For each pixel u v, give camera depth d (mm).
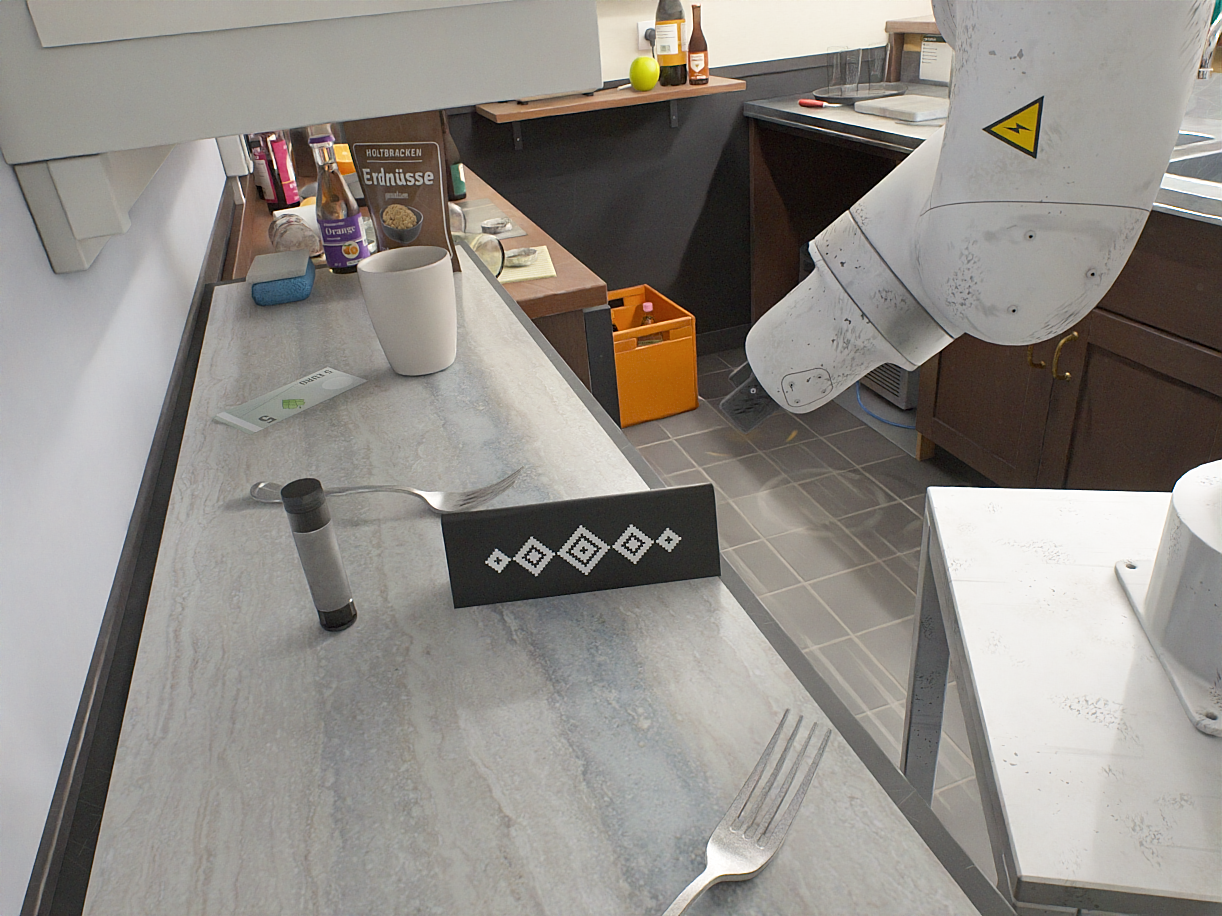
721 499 2458
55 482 479
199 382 831
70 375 546
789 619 1990
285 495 446
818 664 1856
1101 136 291
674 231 3122
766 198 3131
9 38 495
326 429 716
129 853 368
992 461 2216
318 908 338
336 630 483
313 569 464
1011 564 517
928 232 335
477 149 2783
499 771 390
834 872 333
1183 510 423
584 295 1354
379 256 801
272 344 907
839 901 323
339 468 655
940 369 2344
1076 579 500
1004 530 547
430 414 725
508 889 338
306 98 556
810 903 323
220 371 852
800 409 412
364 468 651
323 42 546
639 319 3181
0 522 401
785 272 3284
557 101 2616
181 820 381
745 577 2140
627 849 350
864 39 3053
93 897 351
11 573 400
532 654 456
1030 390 2033
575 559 492
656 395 2880
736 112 3012
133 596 535
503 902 334
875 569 2125
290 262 1038
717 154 3053
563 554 491
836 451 2642
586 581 496
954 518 563
